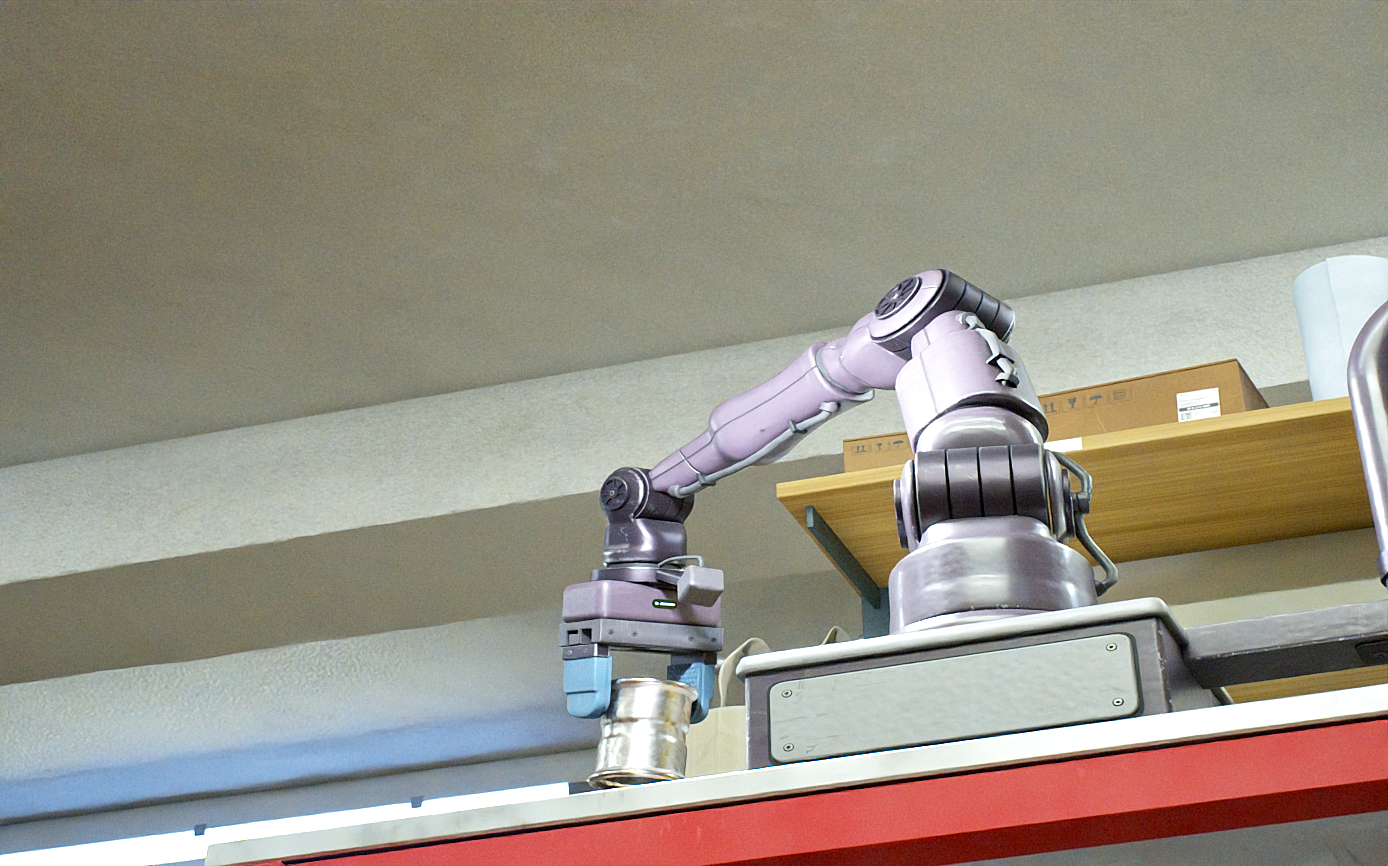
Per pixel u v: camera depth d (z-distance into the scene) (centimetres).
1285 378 327.7
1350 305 257.2
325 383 364.0
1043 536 155.8
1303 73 308.4
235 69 306.8
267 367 360.5
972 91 310.9
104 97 311.0
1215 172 324.4
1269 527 260.5
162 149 319.5
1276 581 260.3
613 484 206.2
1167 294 340.5
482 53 304.6
